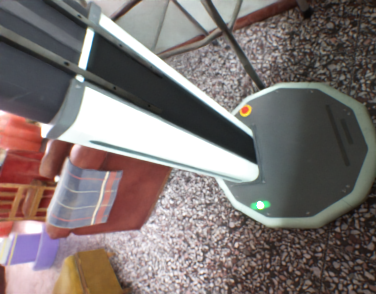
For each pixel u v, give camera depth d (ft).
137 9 4.209
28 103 0.662
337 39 2.659
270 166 2.050
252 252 2.685
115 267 4.751
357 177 1.555
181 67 5.079
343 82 2.476
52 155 4.356
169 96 1.158
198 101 1.422
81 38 0.807
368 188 1.519
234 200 2.231
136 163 3.375
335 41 2.670
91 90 0.765
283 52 3.168
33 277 8.770
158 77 1.122
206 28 4.259
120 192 3.385
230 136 1.714
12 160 7.677
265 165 2.090
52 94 0.676
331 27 2.755
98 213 3.148
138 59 1.008
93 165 2.845
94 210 3.076
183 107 1.245
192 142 1.225
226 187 2.347
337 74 2.546
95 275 3.997
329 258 2.126
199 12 3.879
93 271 4.067
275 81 3.130
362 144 1.588
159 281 3.684
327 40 2.746
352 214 2.093
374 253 1.911
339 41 2.635
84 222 3.025
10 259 6.817
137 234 4.506
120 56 0.931
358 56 2.439
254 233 2.733
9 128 14.468
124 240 4.791
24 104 0.664
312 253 2.238
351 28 2.576
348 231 2.080
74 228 3.146
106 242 5.334
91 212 3.055
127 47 0.980
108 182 3.075
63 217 2.822
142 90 0.990
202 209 3.445
